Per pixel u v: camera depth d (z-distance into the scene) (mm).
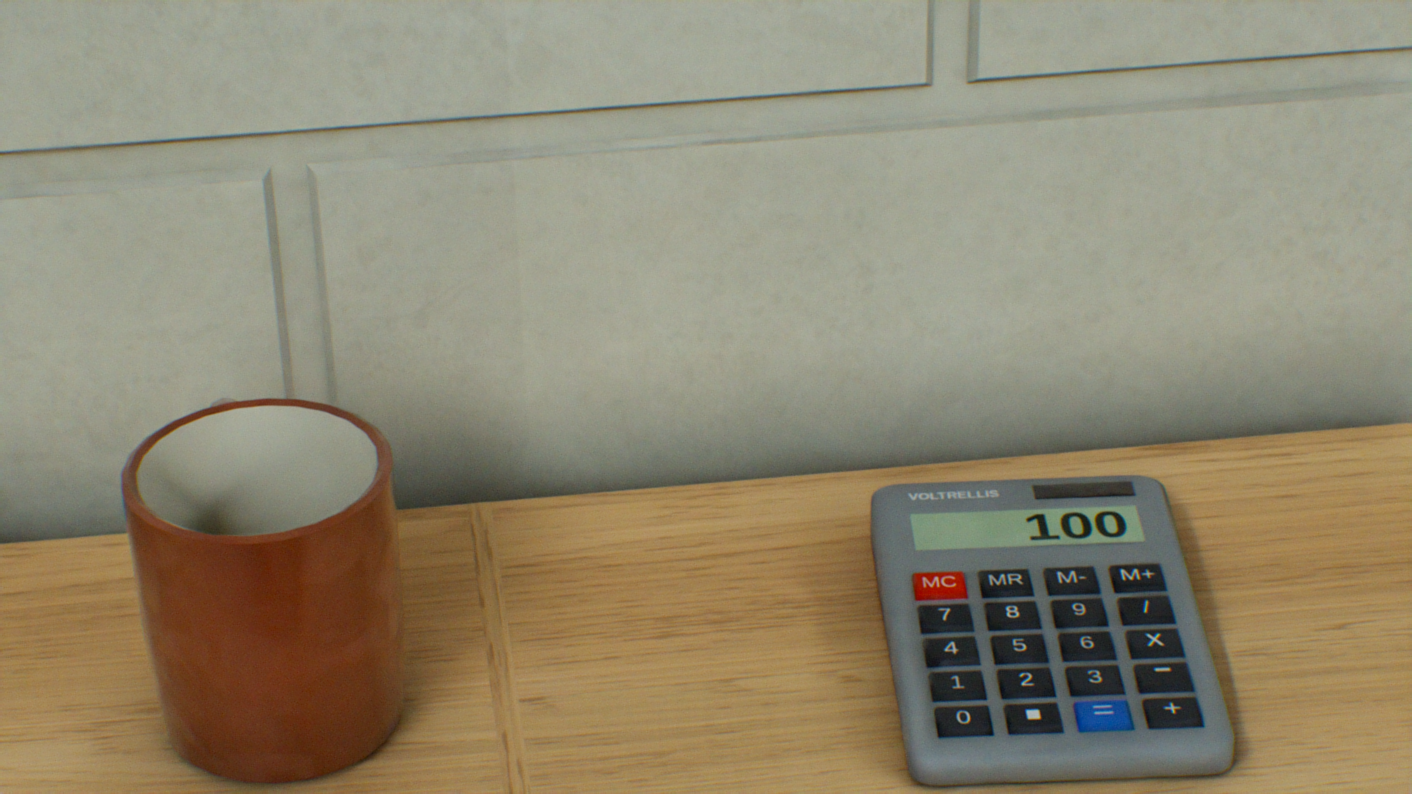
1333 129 1089
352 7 1018
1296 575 1048
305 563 918
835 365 1116
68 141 1031
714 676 1007
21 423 1086
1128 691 973
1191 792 952
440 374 1098
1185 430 1150
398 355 1091
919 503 1056
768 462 1135
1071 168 1084
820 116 1065
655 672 1010
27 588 1058
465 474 1121
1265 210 1103
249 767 958
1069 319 1117
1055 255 1102
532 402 1108
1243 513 1081
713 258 1086
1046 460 1112
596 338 1098
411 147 1052
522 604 1044
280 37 1021
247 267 1065
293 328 1084
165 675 954
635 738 981
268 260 1064
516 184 1061
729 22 1038
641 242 1079
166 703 964
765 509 1089
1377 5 1065
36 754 980
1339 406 1152
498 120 1051
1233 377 1140
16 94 1020
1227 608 1033
